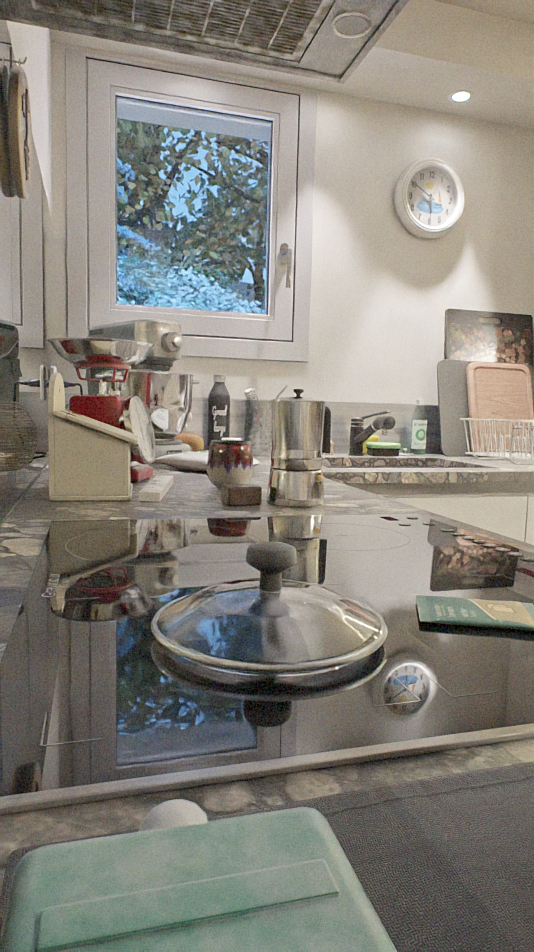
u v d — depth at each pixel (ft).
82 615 1.425
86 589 1.626
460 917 0.604
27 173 3.022
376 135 6.914
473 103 6.881
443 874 0.659
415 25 5.952
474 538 2.418
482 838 0.722
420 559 2.061
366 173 6.930
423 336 7.351
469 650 1.278
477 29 6.134
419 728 0.956
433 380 7.453
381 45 5.881
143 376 5.173
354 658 1.150
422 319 7.322
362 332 7.129
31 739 0.895
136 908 0.487
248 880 0.519
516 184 7.469
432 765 0.875
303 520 2.728
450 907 0.617
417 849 0.697
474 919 0.601
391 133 6.960
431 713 1.005
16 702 1.004
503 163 7.389
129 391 5.206
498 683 1.124
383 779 0.839
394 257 7.136
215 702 1.022
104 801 0.776
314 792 0.806
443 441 7.204
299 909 0.496
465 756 0.900
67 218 6.103
